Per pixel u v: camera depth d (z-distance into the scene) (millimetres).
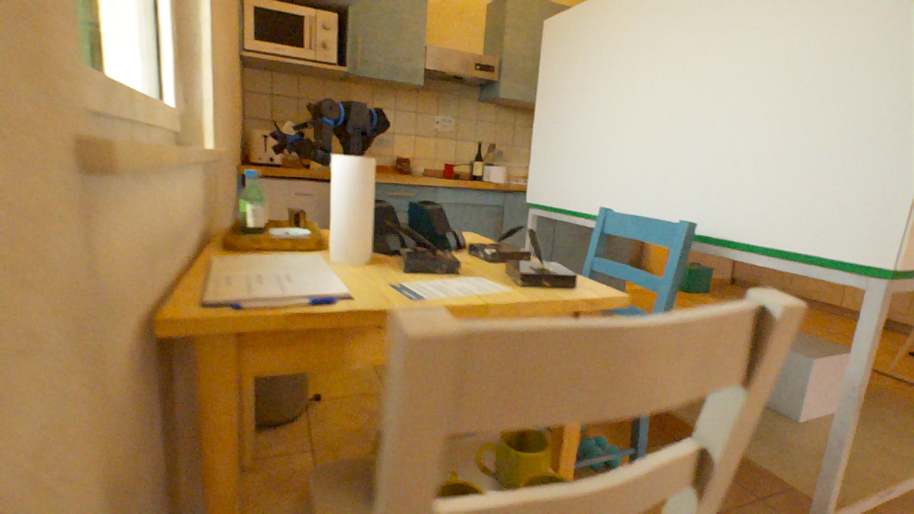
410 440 279
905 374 2611
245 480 1343
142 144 498
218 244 1052
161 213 702
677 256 1226
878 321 978
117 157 420
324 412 1743
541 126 2120
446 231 1240
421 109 3072
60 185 373
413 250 1021
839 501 1120
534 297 820
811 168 1076
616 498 394
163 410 708
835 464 1050
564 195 1965
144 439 605
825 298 3884
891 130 941
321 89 2799
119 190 512
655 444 1704
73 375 395
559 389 312
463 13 3050
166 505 727
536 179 2163
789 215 1122
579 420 323
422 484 297
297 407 1650
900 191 928
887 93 947
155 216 666
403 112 3028
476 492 611
